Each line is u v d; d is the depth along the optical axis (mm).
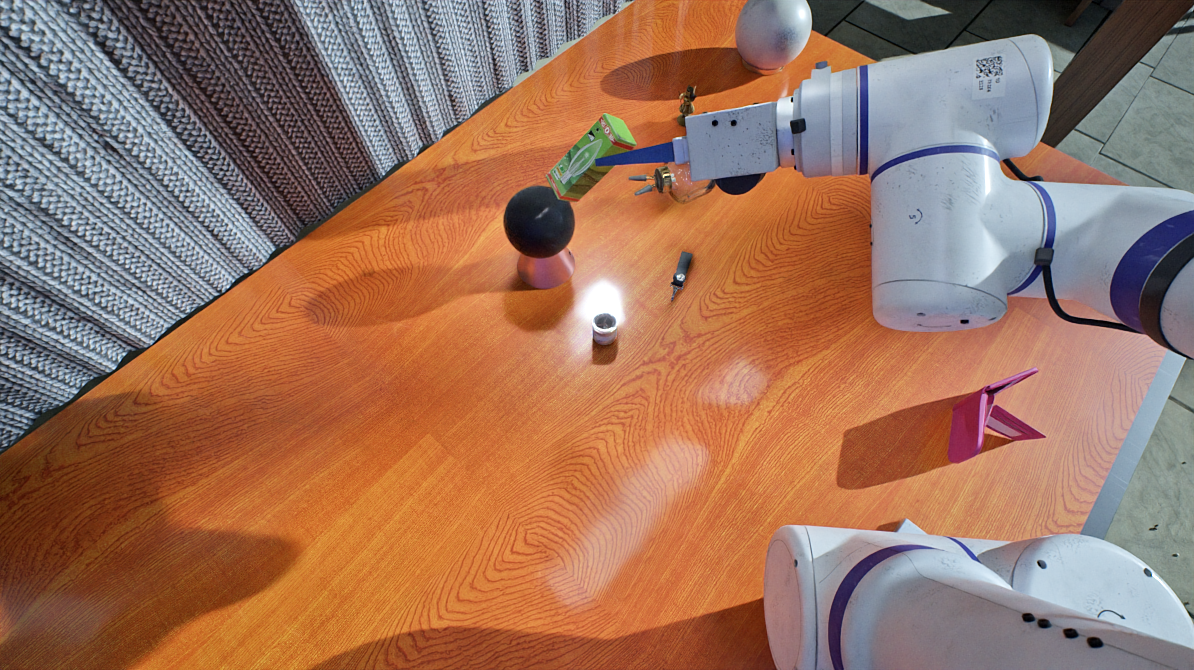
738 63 1271
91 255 803
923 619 382
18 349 810
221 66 780
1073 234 438
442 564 788
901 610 410
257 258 1009
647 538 802
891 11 2635
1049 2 2658
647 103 1213
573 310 976
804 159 530
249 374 924
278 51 827
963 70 459
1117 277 411
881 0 2674
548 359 933
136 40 690
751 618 754
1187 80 2404
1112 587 497
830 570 513
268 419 888
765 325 960
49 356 847
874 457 854
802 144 521
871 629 429
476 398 902
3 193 684
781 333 953
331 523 814
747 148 532
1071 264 443
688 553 792
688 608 760
